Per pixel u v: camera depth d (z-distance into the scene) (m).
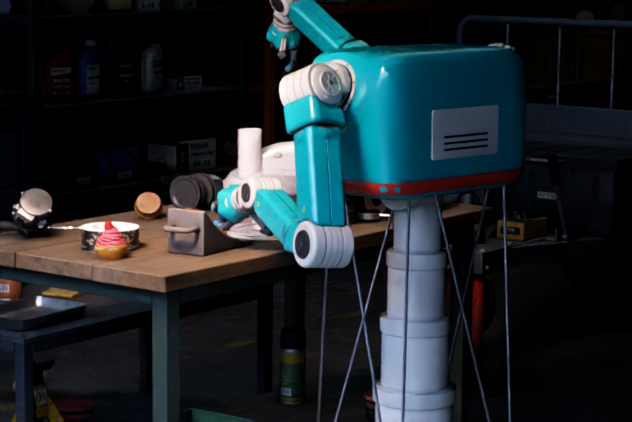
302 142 3.490
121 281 3.660
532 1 10.070
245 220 4.239
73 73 7.338
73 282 3.798
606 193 5.935
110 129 7.543
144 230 4.124
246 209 3.753
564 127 6.456
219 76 8.051
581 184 5.986
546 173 6.060
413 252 3.731
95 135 7.477
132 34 7.584
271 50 7.646
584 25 6.359
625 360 6.256
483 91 3.669
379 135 3.527
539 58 9.887
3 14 6.746
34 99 6.606
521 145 3.773
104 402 5.144
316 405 4.725
